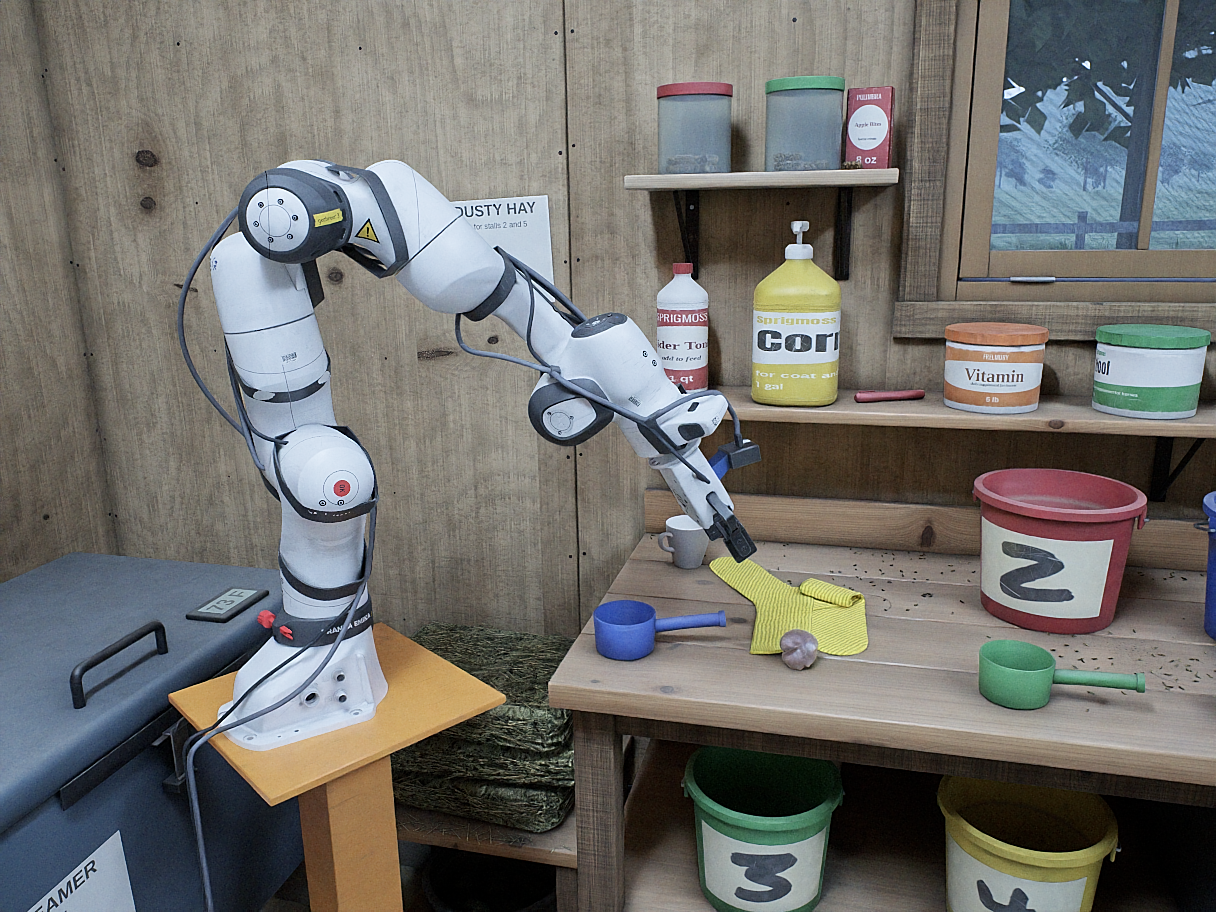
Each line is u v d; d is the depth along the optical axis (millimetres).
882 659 1341
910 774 1791
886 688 1260
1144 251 1551
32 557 2009
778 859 1377
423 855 2243
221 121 1908
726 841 1394
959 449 1703
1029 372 1486
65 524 2091
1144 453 1627
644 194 1732
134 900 1369
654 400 1142
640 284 1775
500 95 1754
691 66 1657
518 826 1681
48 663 1460
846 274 1672
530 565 1981
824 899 1473
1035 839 1481
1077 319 1584
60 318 2052
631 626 1331
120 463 2185
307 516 1141
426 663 1402
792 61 1614
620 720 1338
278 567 2145
